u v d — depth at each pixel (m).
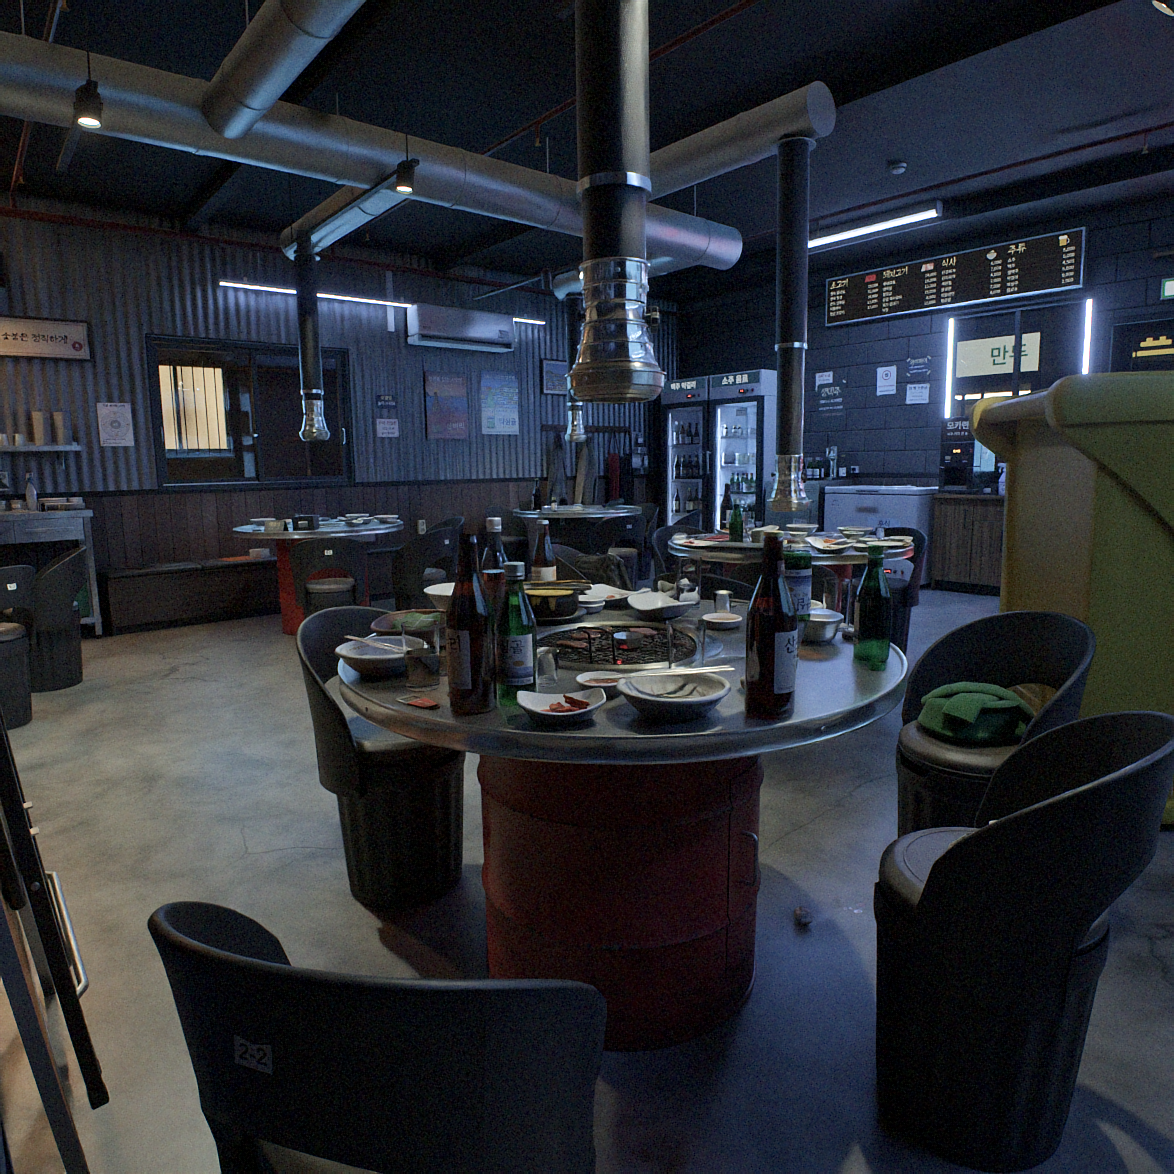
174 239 5.214
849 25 3.124
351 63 3.147
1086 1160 1.121
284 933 1.758
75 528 4.797
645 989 1.370
